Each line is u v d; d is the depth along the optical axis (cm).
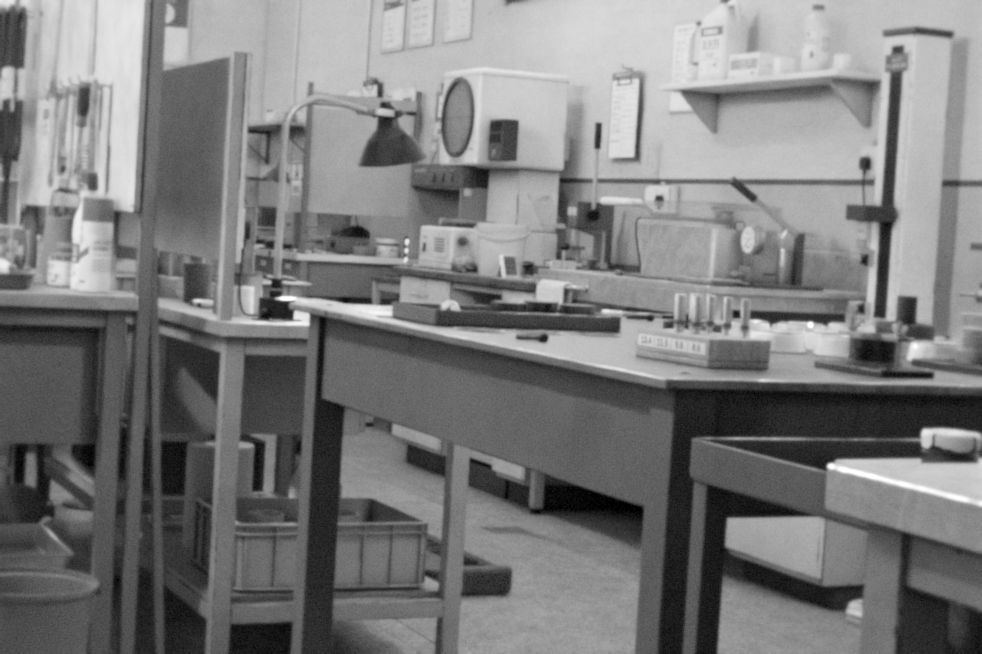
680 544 187.2
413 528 410.3
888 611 115.4
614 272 654.8
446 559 408.0
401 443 832.5
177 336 420.8
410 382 253.4
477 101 731.5
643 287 578.3
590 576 538.3
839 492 117.2
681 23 685.8
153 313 387.0
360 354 271.7
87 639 359.9
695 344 200.6
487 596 500.3
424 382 248.8
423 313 252.7
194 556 424.8
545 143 743.3
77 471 543.8
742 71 618.2
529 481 654.5
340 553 403.9
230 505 387.1
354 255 916.6
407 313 258.0
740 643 460.1
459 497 407.9
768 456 179.6
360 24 1005.8
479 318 251.0
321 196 900.1
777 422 192.0
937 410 200.1
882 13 573.4
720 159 658.9
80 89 412.2
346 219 981.8
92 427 387.9
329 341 284.4
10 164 493.7
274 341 388.6
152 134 383.7
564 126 746.2
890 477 113.0
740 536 540.6
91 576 366.3
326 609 290.0
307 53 1087.2
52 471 552.8
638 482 194.1
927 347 230.5
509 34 827.5
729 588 532.2
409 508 645.6
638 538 610.8
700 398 187.0
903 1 563.7
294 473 464.2
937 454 162.1
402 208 917.3
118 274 495.4
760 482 164.4
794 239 569.9
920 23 555.7
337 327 281.3
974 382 201.6
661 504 187.5
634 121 712.4
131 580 388.5
